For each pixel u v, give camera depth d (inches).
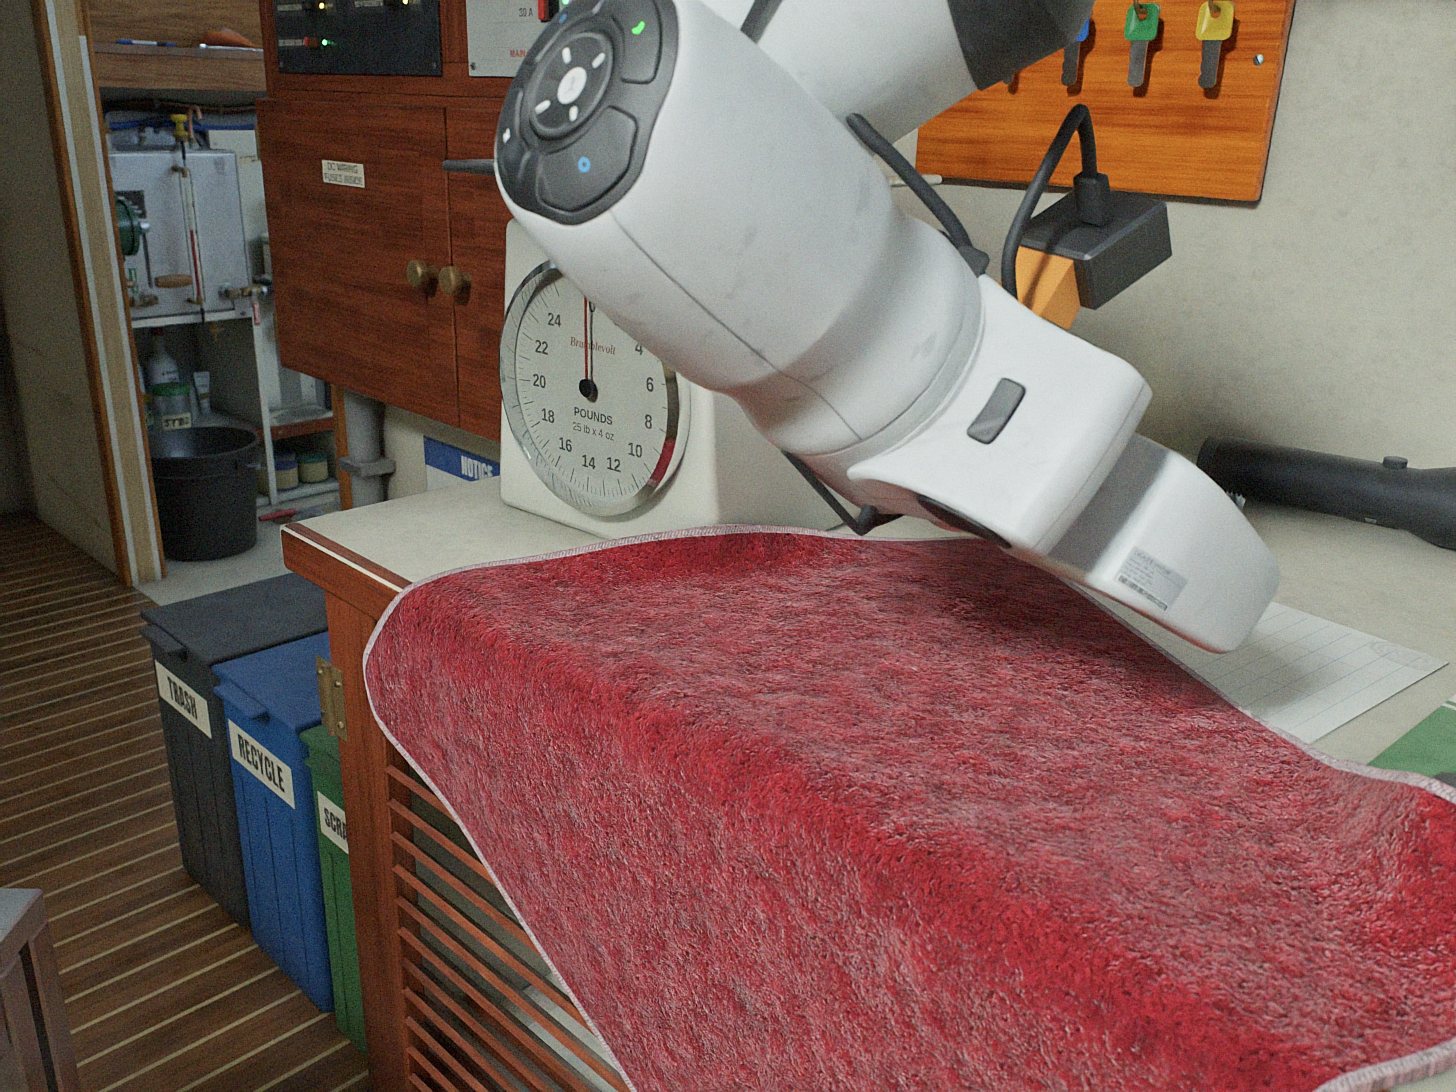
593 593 22.40
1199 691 19.26
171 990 55.86
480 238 46.72
